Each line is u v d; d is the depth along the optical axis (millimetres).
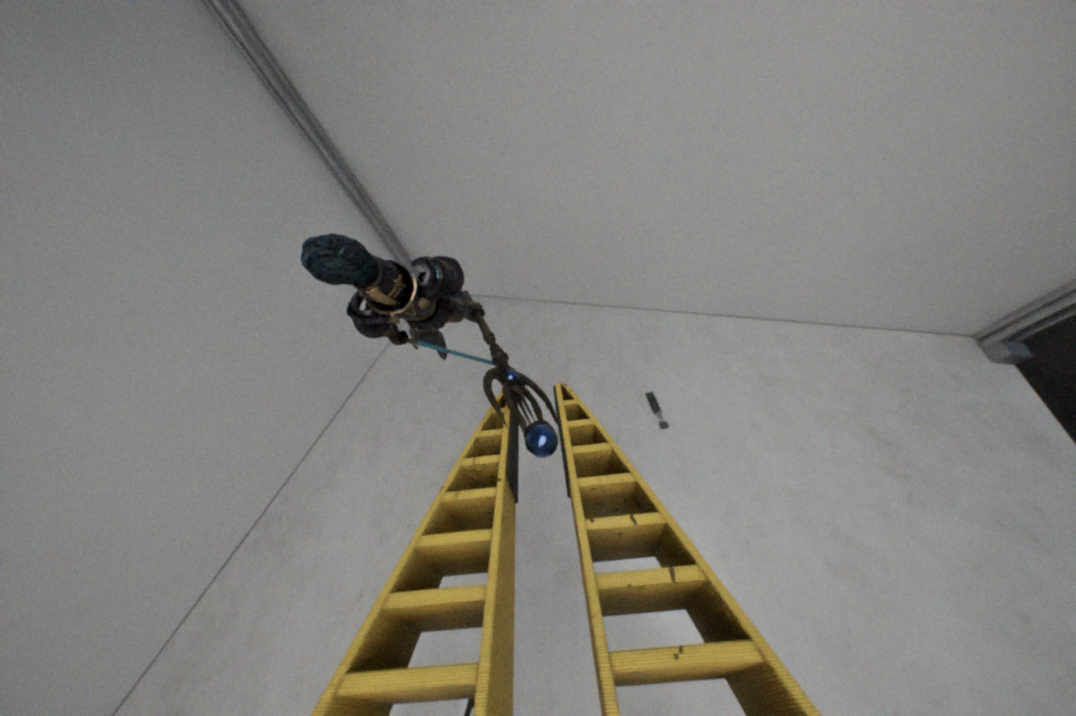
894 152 331
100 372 362
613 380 572
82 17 320
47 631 351
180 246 411
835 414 452
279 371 549
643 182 442
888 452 408
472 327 758
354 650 51
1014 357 431
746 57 306
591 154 432
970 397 428
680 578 55
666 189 440
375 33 390
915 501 371
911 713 279
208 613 466
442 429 586
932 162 328
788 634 325
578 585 390
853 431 433
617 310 686
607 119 389
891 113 307
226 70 430
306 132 529
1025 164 308
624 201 475
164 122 383
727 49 306
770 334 562
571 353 636
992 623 301
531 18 332
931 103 293
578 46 339
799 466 420
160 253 394
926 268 419
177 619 461
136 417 394
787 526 382
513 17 336
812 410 463
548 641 363
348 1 371
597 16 315
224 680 408
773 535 380
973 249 383
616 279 622
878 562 345
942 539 346
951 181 336
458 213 606
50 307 325
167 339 411
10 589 326
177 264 410
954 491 369
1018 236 358
